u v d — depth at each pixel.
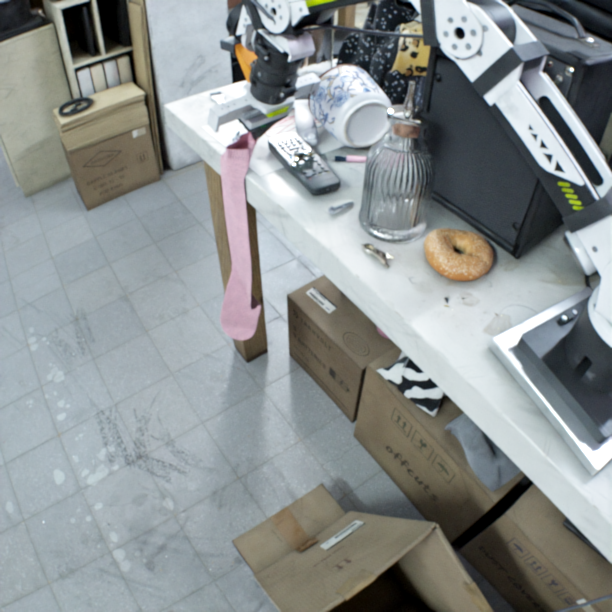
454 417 0.941
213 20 1.723
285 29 0.493
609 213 0.339
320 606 0.601
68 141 1.674
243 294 0.986
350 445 1.270
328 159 0.734
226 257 1.128
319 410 1.340
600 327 0.391
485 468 0.824
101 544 1.051
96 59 1.693
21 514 1.076
